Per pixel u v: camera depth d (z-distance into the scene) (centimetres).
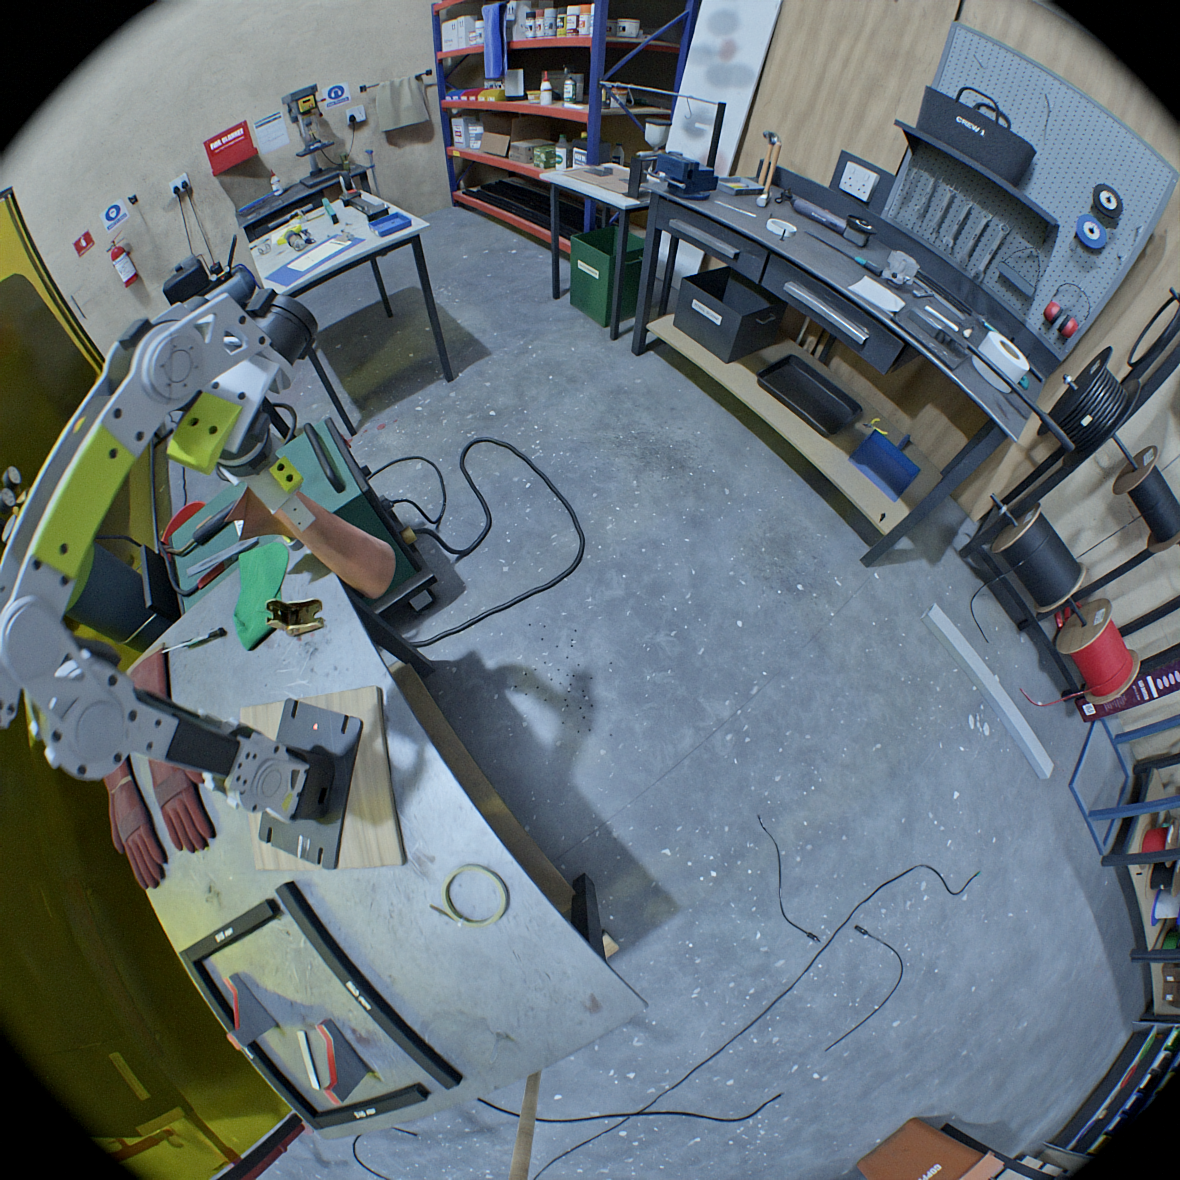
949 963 100.2
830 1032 93.6
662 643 145.4
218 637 57.8
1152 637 108.1
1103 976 75.3
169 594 78.2
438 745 112.7
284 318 25.7
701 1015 99.0
